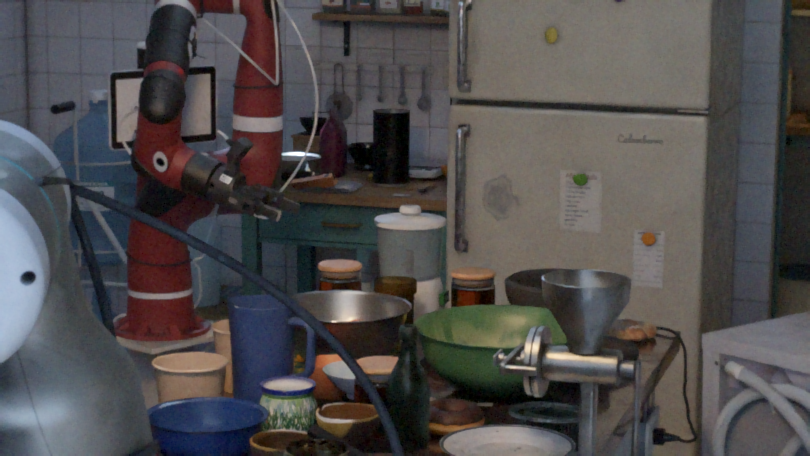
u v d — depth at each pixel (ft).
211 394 9.340
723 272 16.053
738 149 16.804
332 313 10.977
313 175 17.110
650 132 14.635
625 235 14.837
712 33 14.413
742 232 16.923
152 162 11.858
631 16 14.520
